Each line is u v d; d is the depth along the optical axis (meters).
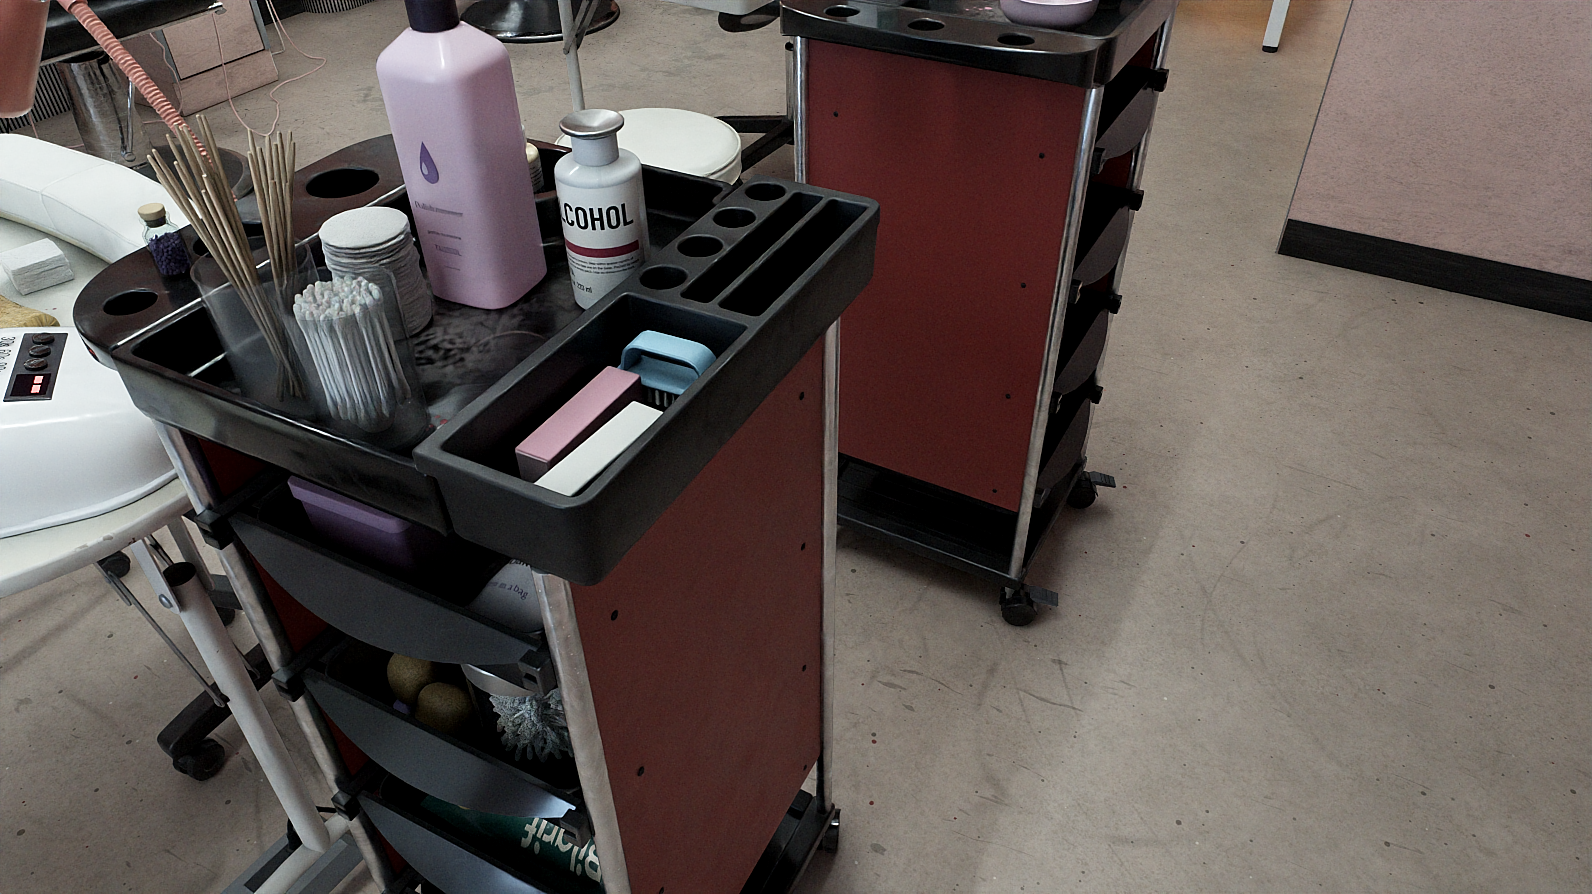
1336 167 2.364
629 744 0.752
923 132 1.264
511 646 0.657
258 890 1.180
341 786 0.950
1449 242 2.336
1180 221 2.660
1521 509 1.832
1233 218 2.669
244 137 3.126
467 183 0.704
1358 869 1.328
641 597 0.705
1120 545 1.774
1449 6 2.102
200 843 1.372
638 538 0.597
